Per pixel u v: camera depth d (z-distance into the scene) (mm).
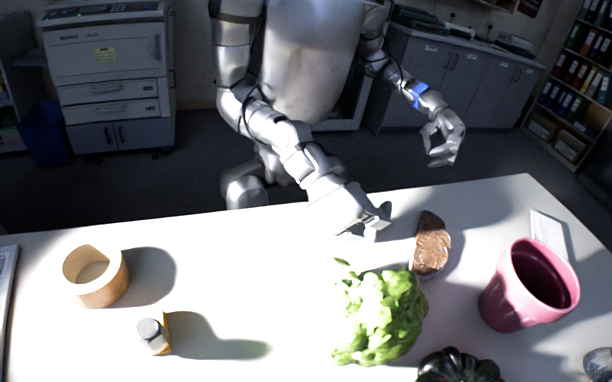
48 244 402
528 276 450
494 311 409
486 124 2792
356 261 503
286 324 395
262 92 543
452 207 662
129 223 476
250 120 490
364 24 568
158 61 1372
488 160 2489
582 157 2720
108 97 1385
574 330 432
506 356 389
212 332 366
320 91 578
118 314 352
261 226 529
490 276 516
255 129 488
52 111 1592
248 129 498
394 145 2364
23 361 260
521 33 2857
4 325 278
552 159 2861
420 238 551
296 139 457
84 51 1181
